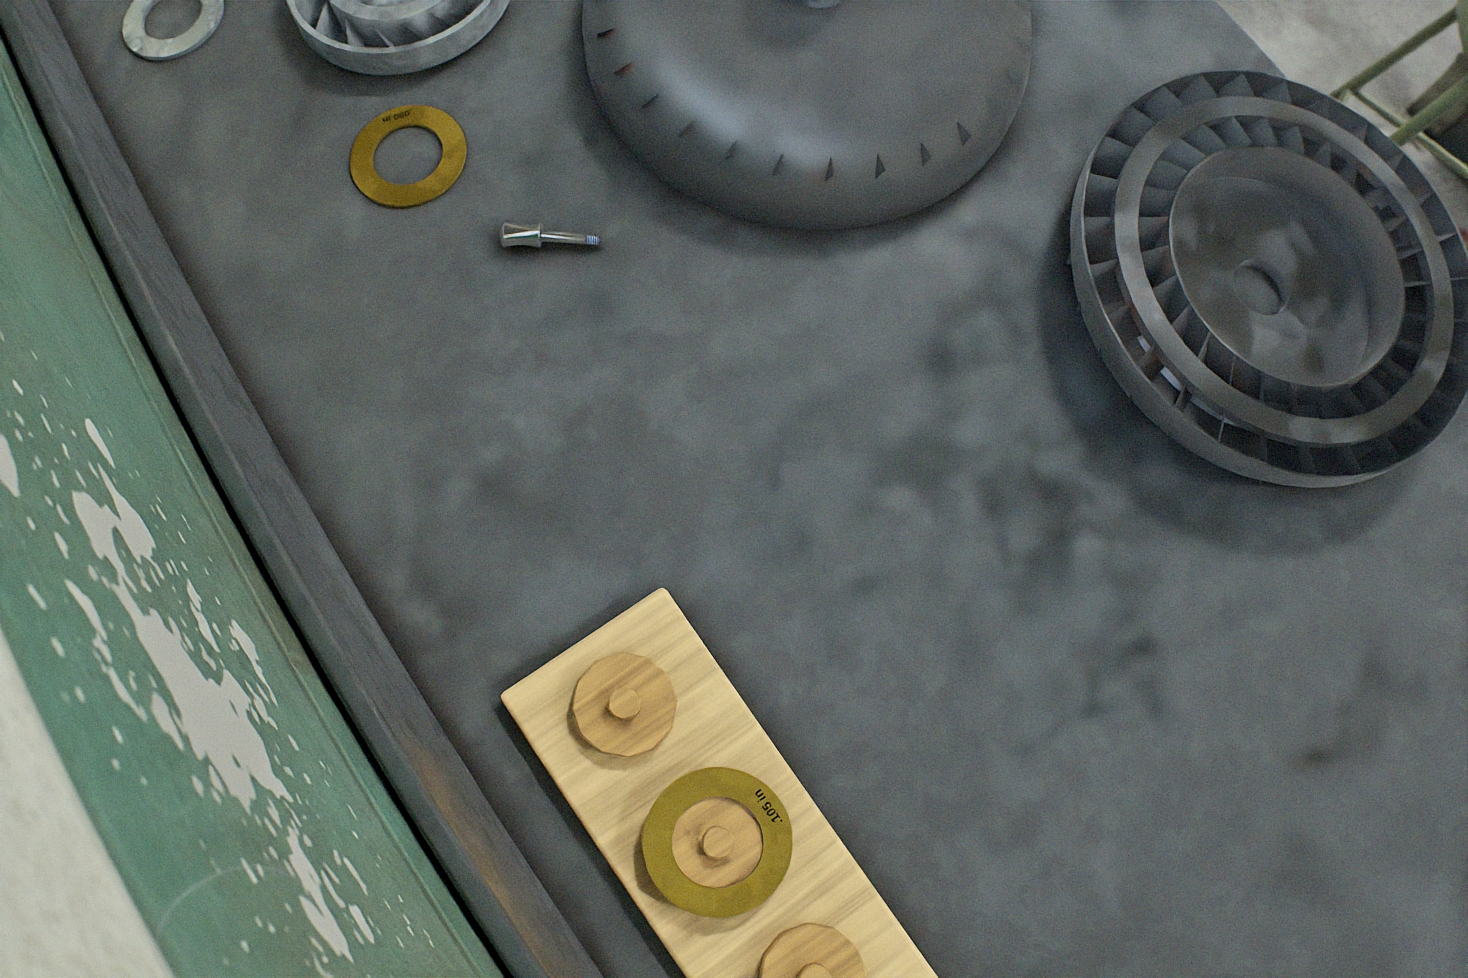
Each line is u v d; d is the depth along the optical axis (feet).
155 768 0.742
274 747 1.039
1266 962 1.649
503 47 2.119
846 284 1.982
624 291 1.967
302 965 0.765
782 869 1.612
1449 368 1.880
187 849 0.709
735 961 1.609
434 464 1.866
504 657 1.775
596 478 1.866
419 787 1.336
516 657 1.775
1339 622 1.821
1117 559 1.846
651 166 2.026
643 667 1.705
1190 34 2.185
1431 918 1.668
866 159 1.879
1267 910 1.675
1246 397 1.771
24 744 0.582
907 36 1.913
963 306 1.976
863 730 1.755
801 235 2.009
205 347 1.736
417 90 2.086
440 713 1.746
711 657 1.748
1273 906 1.676
